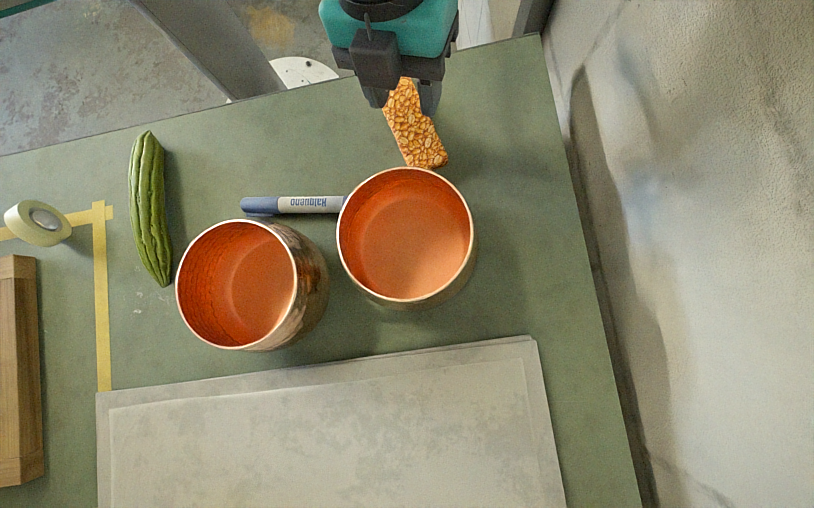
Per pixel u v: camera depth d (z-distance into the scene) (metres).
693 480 0.319
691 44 0.245
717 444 0.281
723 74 0.224
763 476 0.242
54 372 0.418
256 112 0.419
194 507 0.361
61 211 0.442
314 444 0.351
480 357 0.339
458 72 0.389
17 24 1.588
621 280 0.389
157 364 0.401
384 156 0.390
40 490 0.404
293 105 0.413
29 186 0.453
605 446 0.329
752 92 0.207
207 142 0.423
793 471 0.219
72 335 0.420
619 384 0.433
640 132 0.315
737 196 0.228
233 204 0.410
